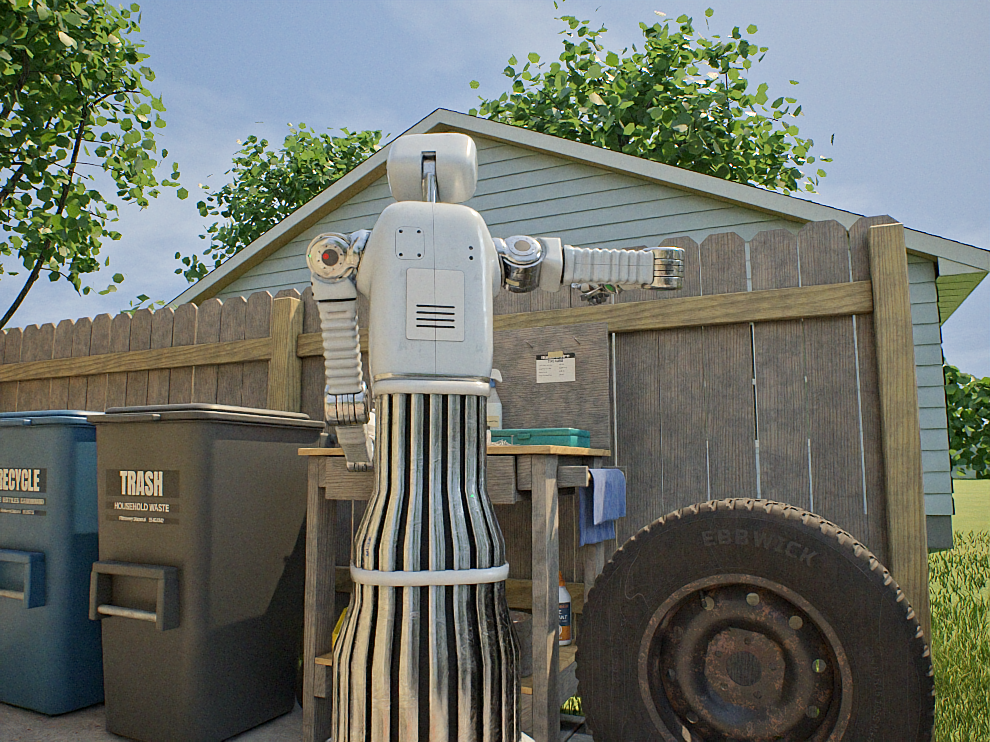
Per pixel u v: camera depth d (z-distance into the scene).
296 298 2.912
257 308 2.993
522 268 1.435
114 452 1.986
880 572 1.294
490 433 1.846
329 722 1.967
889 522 1.869
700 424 2.191
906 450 1.869
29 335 3.649
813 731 1.369
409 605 1.190
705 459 2.173
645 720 1.432
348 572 2.607
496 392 2.346
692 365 2.222
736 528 1.395
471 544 1.251
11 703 2.128
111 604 1.952
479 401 1.314
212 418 1.866
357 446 1.588
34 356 3.609
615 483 1.975
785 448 2.080
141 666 1.893
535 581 1.693
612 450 2.296
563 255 1.462
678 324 2.214
